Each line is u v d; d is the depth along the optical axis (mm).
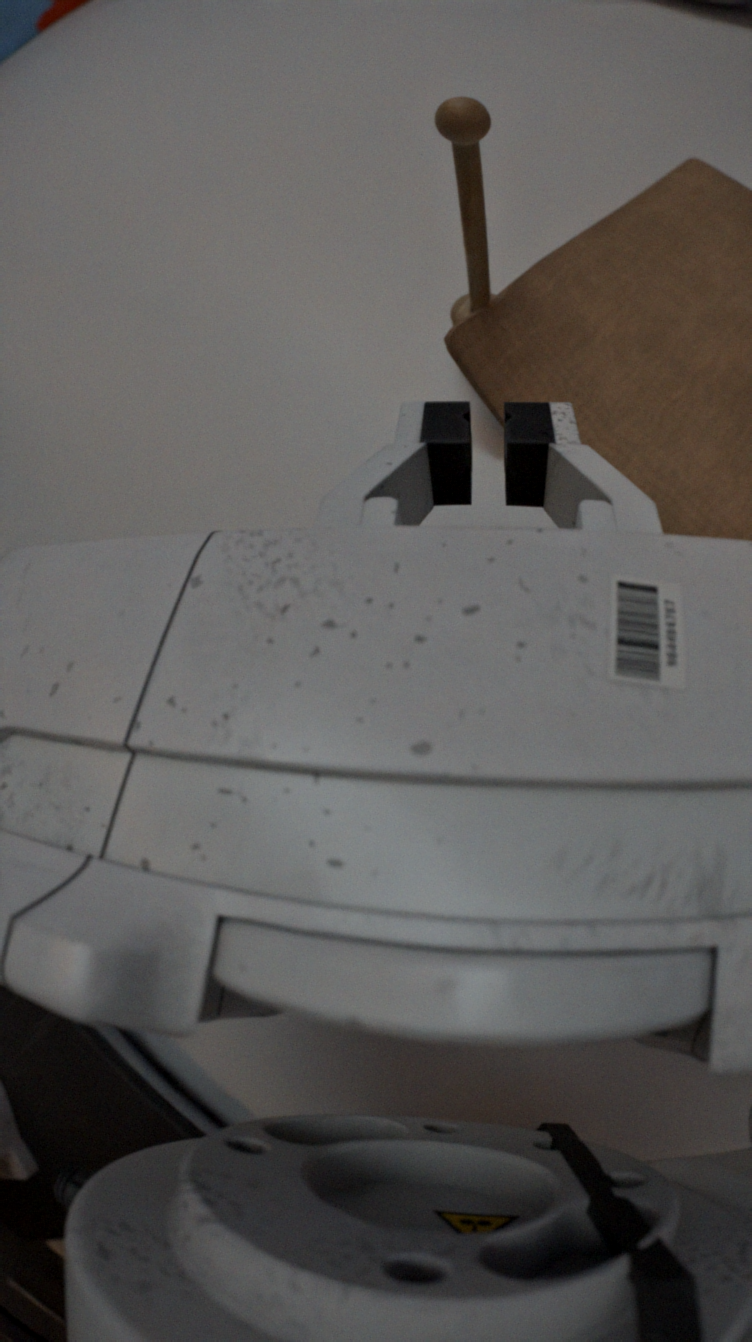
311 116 213
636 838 55
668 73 173
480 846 57
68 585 85
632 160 176
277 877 59
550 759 59
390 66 208
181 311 212
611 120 179
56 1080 160
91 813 66
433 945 50
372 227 197
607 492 88
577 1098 155
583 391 166
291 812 63
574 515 101
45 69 316
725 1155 56
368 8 221
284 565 79
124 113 251
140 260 222
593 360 166
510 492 111
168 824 64
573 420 101
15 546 220
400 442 103
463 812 60
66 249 237
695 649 62
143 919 52
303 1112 175
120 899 54
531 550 73
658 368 166
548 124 185
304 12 233
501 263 184
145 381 212
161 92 247
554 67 187
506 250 184
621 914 51
